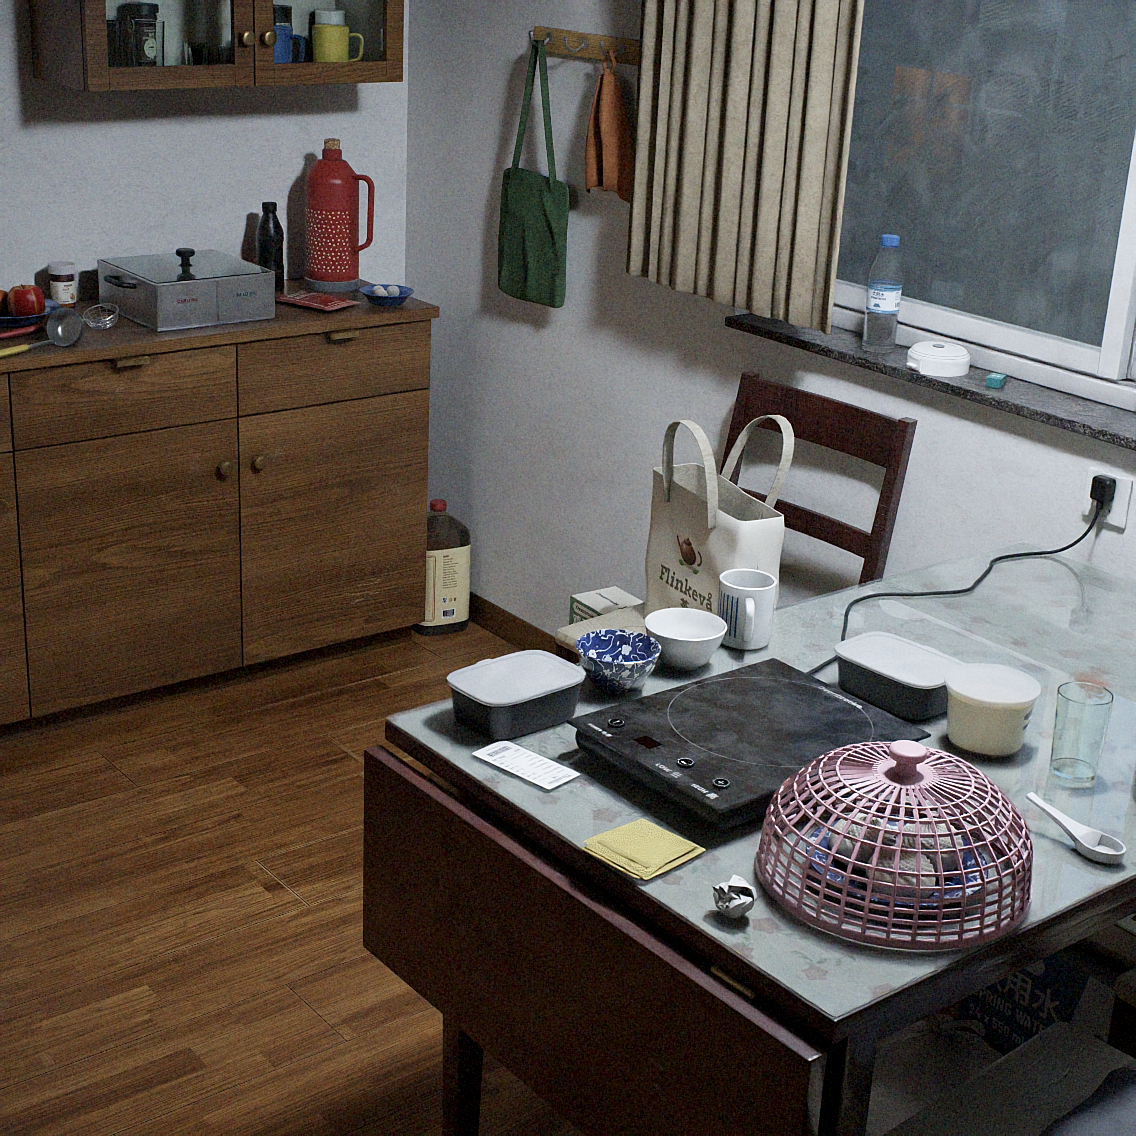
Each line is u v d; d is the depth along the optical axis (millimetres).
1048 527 3108
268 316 3911
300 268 4339
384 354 4065
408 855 2276
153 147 4010
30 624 3723
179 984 3040
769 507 3212
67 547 3722
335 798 3676
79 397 3635
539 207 3975
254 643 4088
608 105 3725
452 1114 2530
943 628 2702
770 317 3398
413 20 4298
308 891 3336
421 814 2231
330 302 4020
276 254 4138
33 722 3864
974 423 3192
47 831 3497
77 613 3784
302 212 4295
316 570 4133
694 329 3723
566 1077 2084
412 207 4450
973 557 3002
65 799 3619
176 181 4070
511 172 4023
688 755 2153
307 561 4110
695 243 3524
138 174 4008
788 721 2255
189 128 4050
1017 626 2724
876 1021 1791
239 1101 2759
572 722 2224
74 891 3298
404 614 4335
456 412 4467
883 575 3434
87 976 3049
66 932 3171
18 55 3761
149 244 4076
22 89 3788
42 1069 2809
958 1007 3083
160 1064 2835
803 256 3289
